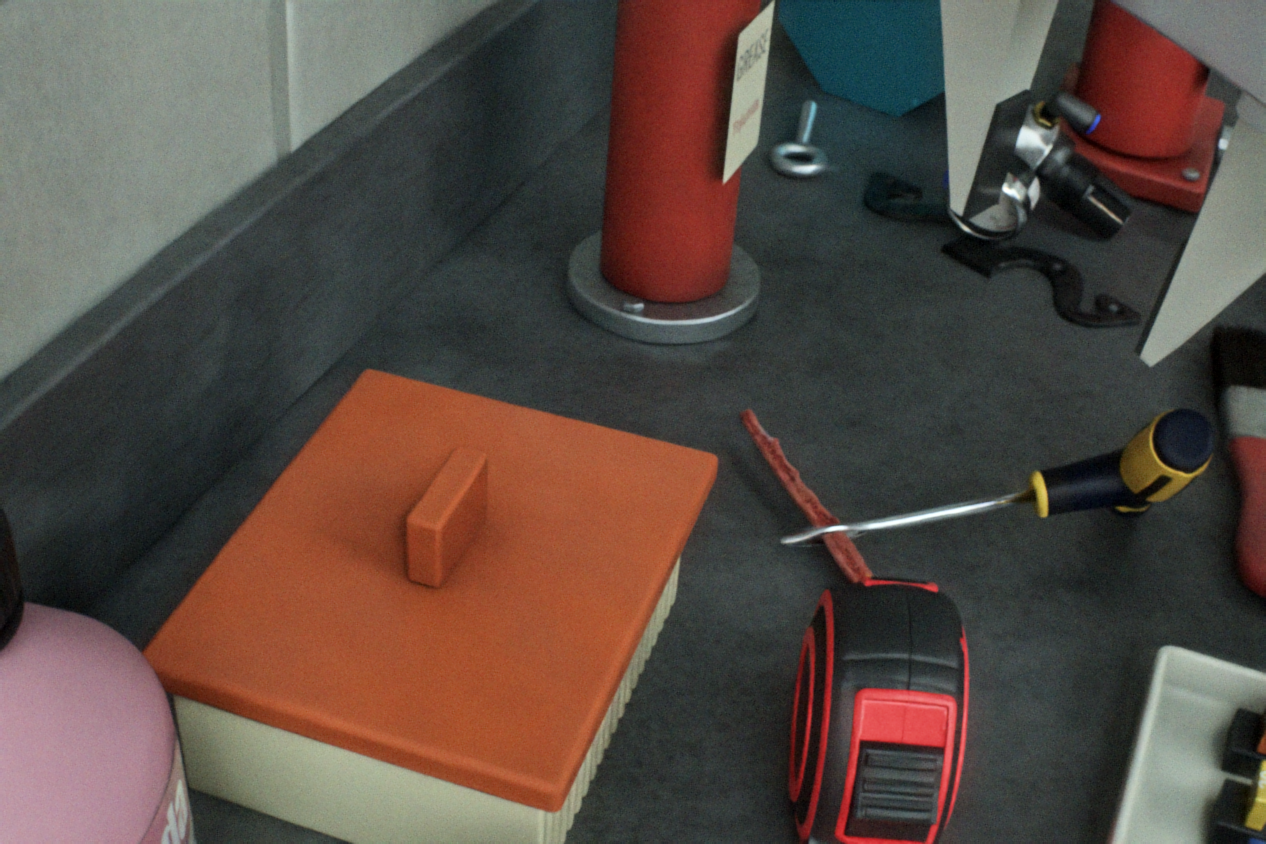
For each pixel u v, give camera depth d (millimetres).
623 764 541
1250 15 258
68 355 531
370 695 473
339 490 546
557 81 852
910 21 913
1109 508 664
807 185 873
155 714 362
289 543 523
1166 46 849
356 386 593
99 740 340
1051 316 786
